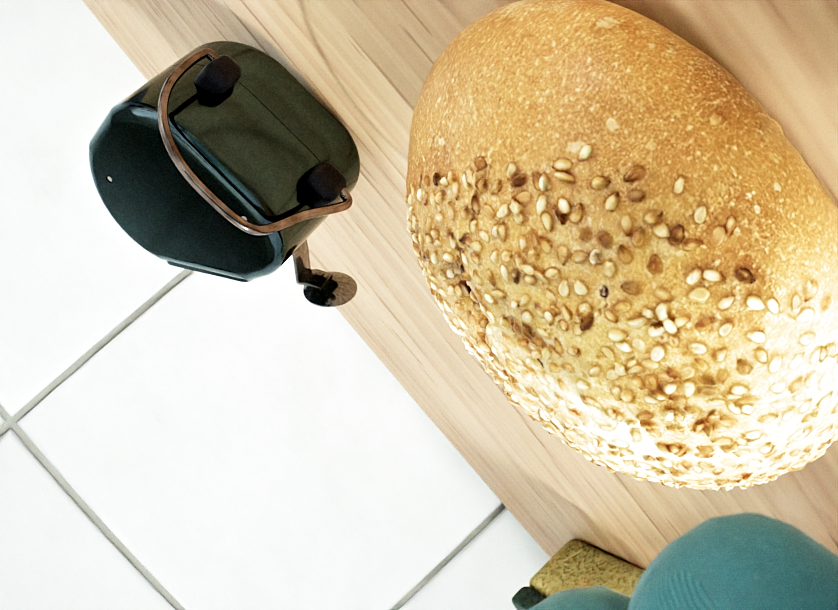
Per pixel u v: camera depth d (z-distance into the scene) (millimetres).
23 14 332
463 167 112
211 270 212
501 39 109
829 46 91
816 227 96
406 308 283
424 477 367
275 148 200
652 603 64
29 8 333
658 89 96
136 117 191
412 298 271
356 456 359
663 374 102
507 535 376
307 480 353
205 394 344
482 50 111
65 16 337
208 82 195
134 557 333
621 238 98
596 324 103
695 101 96
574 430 124
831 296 97
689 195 95
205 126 192
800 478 162
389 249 256
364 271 291
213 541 341
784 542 63
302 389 355
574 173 99
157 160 196
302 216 194
